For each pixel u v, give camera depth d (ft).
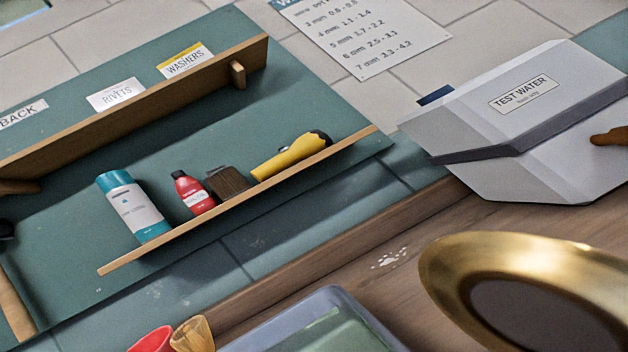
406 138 1.671
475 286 0.540
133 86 1.497
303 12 1.961
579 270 0.432
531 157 0.941
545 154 0.935
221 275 1.536
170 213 1.581
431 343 0.710
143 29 2.037
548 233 0.881
